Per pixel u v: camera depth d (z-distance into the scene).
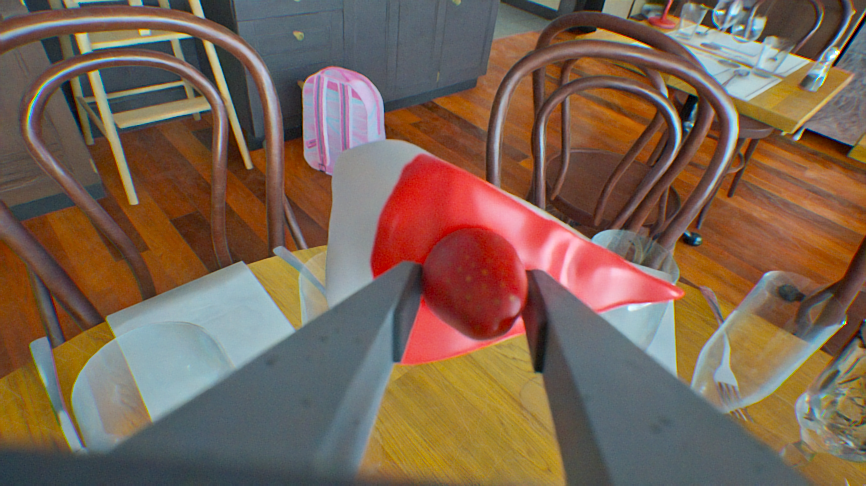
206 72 2.090
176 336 0.456
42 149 0.626
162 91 2.105
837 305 0.887
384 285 0.101
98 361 0.431
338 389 0.060
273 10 1.746
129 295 1.409
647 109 3.023
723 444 0.052
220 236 0.836
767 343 0.551
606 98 3.081
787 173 2.570
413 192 0.121
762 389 0.499
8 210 0.623
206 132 2.160
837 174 2.638
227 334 0.465
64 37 1.651
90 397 0.405
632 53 0.772
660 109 0.807
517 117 2.692
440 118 2.562
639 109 3.007
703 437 0.053
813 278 1.884
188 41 2.068
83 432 0.382
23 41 0.570
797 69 1.450
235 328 0.472
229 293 0.505
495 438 0.421
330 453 0.053
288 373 0.063
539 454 0.415
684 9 3.076
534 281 0.110
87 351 0.437
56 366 0.422
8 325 1.283
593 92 3.134
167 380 0.421
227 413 0.054
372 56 2.187
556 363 0.077
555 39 3.950
